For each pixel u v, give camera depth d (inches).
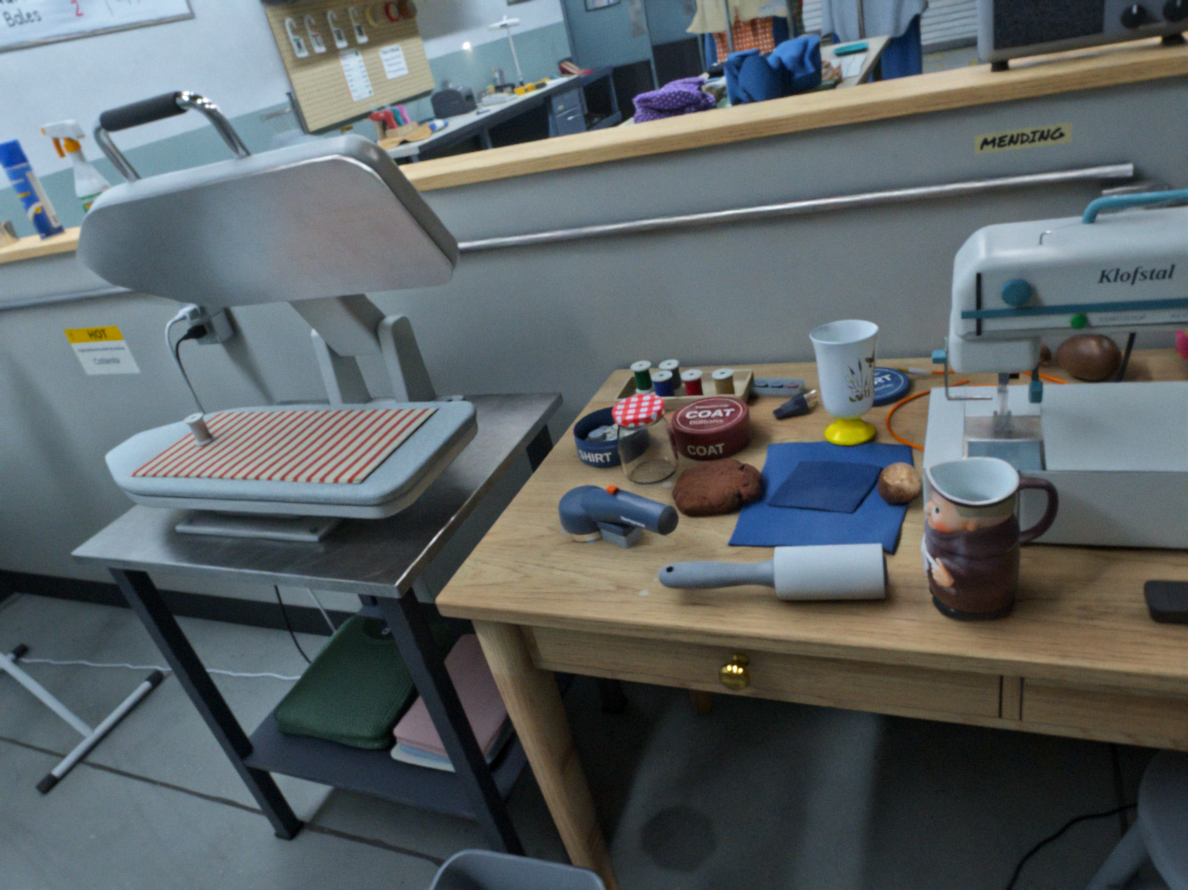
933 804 55.38
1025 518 31.01
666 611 33.16
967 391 35.66
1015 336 29.05
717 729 65.07
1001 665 27.49
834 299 47.82
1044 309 28.03
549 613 34.73
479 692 58.59
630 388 51.61
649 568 35.83
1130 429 30.61
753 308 49.98
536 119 203.00
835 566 30.48
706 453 42.25
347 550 44.31
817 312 48.62
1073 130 39.03
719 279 49.81
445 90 183.89
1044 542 31.27
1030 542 31.84
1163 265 26.02
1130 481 28.76
